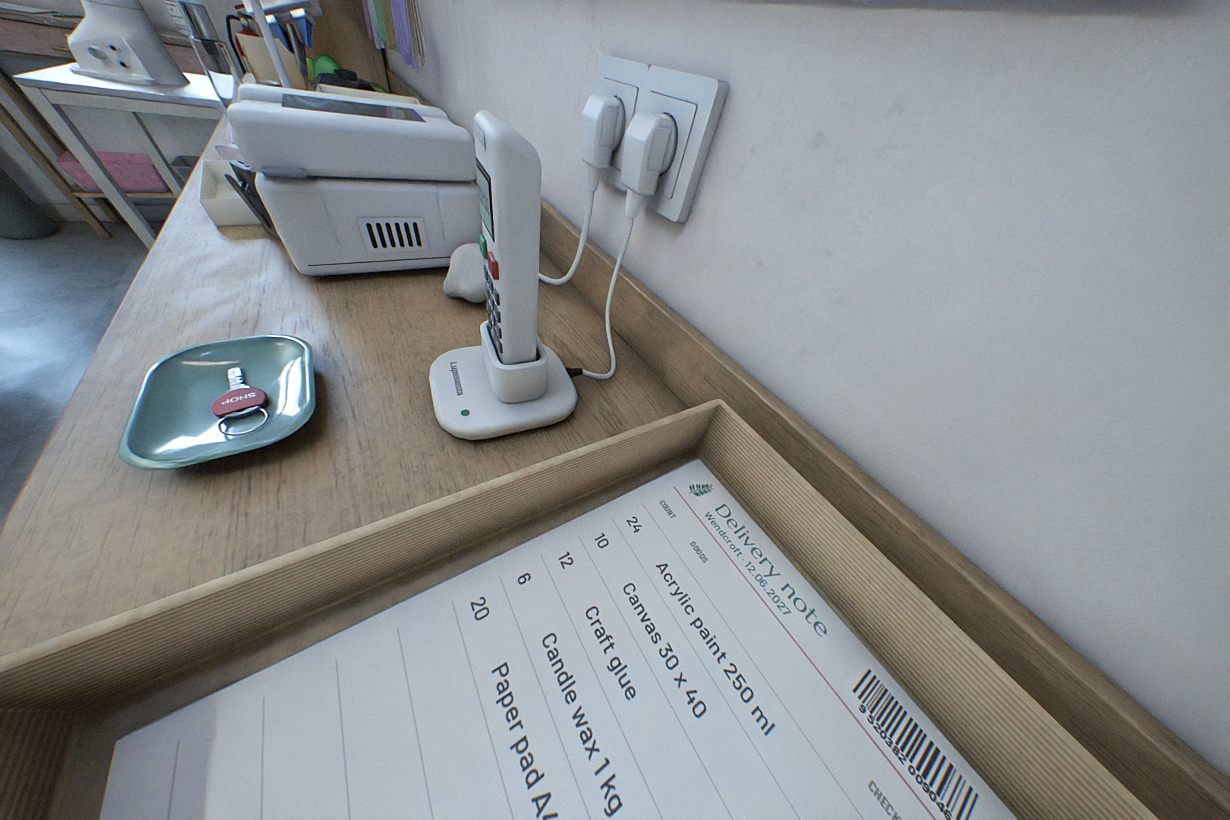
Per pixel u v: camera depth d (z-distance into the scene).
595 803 0.128
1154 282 0.112
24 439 1.056
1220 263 0.102
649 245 0.312
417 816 0.119
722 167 0.230
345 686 0.139
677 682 0.158
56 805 0.112
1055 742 0.130
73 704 0.122
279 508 0.191
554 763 0.133
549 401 0.260
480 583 0.173
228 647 0.144
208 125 1.908
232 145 0.522
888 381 0.182
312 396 0.229
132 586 0.157
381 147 0.297
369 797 0.120
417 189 0.330
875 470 0.200
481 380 0.264
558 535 0.196
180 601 0.114
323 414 0.238
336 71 0.747
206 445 0.201
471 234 0.382
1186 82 0.100
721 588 0.190
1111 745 0.137
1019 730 0.139
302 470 0.208
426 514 0.149
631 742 0.141
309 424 0.231
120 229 1.923
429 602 0.164
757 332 0.241
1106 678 0.141
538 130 0.428
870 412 0.194
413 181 0.330
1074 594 0.146
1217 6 0.094
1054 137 0.120
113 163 1.818
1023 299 0.136
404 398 0.260
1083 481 0.135
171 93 0.889
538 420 0.249
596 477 0.214
